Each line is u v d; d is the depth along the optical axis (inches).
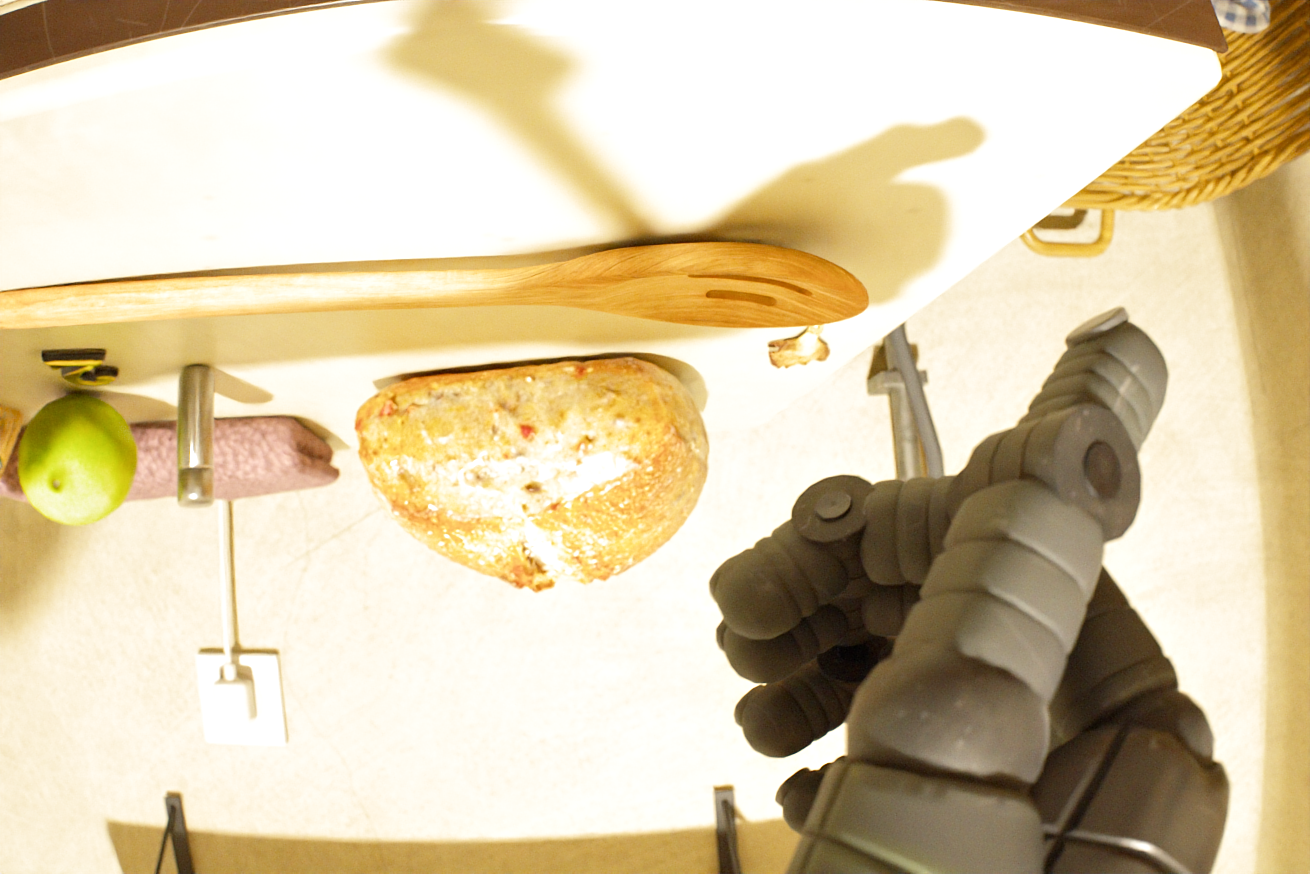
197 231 8.25
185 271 9.35
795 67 6.36
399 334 13.34
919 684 3.32
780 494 30.97
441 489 15.08
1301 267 29.45
